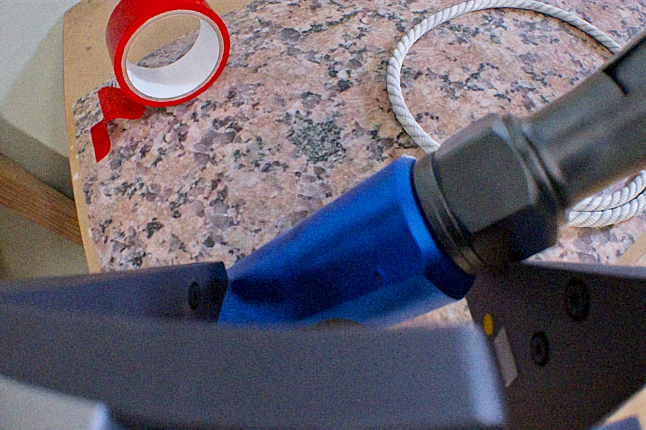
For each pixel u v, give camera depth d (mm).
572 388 54
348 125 242
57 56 420
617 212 191
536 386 67
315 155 235
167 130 257
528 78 245
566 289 59
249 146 243
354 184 225
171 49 294
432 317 191
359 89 253
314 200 223
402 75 255
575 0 281
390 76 244
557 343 61
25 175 511
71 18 355
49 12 360
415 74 254
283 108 253
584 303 53
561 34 262
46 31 378
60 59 427
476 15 276
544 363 65
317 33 280
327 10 291
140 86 236
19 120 455
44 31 376
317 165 232
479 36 265
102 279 56
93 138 264
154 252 221
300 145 239
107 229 231
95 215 236
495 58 255
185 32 303
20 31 351
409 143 232
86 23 342
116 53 196
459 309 191
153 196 237
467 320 188
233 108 258
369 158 231
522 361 75
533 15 273
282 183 230
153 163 247
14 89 410
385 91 250
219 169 239
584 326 53
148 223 229
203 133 252
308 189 227
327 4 294
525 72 248
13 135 466
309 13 291
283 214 222
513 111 235
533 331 71
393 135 236
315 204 222
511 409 77
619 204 195
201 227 224
